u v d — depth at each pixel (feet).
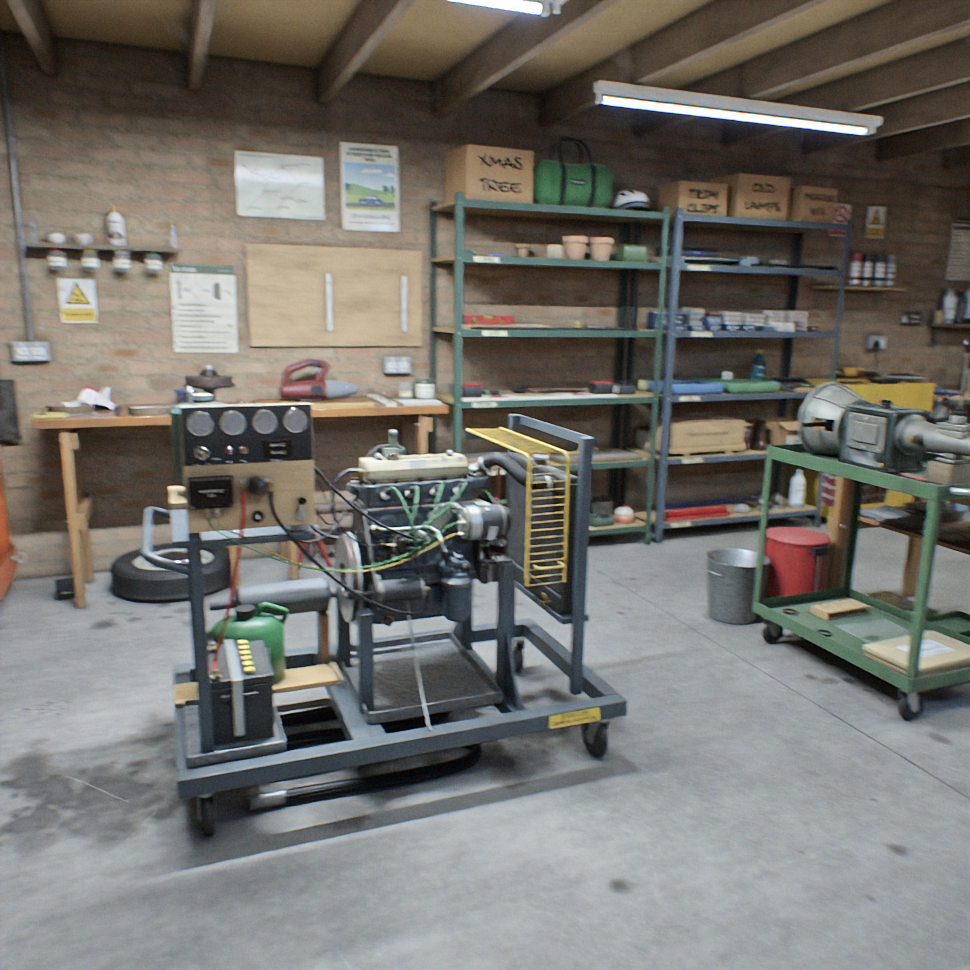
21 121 11.859
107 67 12.099
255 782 6.727
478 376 15.196
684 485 17.385
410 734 7.251
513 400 13.989
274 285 13.511
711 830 7.057
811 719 9.008
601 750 8.011
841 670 10.255
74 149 12.159
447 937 5.812
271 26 11.188
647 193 15.684
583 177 13.900
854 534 11.378
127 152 12.414
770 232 16.872
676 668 10.235
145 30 11.439
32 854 6.608
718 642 11.058
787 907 6.159
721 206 14.944
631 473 16.838
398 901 6.155
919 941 5.847
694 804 7.424
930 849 6.853
